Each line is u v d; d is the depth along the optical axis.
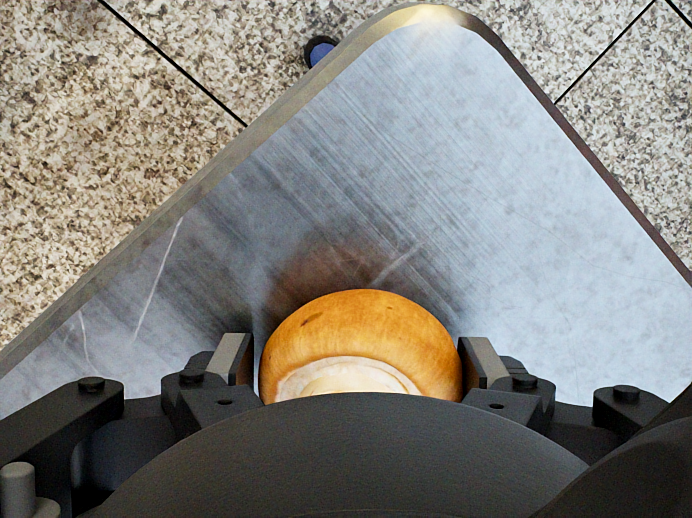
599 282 0.237
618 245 0.234
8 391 0.232
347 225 0.226
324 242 0.227
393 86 0.217
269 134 0.219
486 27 0.218
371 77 0.216
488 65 0.218
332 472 0.074
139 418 0.173
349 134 0.220
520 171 0.226
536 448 0.089
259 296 0.230
